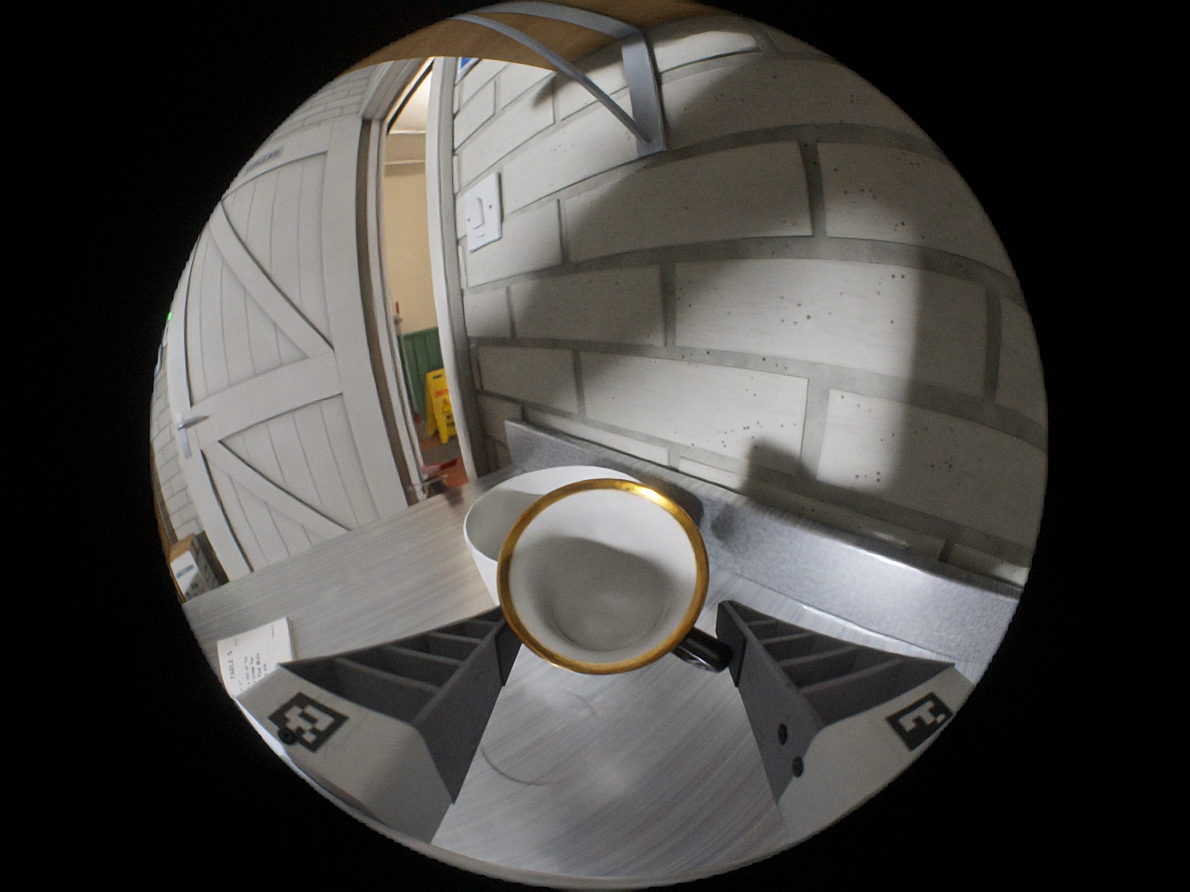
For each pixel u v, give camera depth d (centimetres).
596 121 23.6
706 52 14.2
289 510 107.8
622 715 16.5
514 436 44.9
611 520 12.1
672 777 12.6
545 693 18.1
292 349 100.2
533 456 42.9
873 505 19.2
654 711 16.5
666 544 11.1
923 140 7.6
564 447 37.5
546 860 7.8
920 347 14.3
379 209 109.8
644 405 31.1
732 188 18.9
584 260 31.0
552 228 32.0
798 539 21.2
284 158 65.9
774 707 5.7
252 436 94.4
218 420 81.0
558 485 29.8
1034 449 8.6
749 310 21.7
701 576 9.5
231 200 54.1
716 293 23.0
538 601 10.8
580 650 9.0
